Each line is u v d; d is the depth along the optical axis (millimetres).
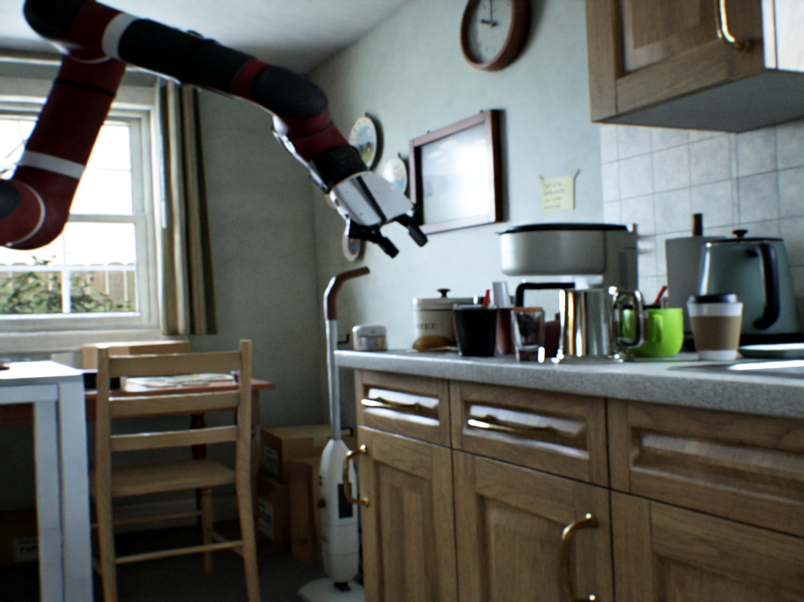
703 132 1803
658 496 1038
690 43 1382
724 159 1756
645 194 1961
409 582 1638
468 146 2626
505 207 2476
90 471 2716
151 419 3524
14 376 1291
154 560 3056
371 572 1788
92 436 3437
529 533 1283
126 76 3513
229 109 3671
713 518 963
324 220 3693
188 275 3530
